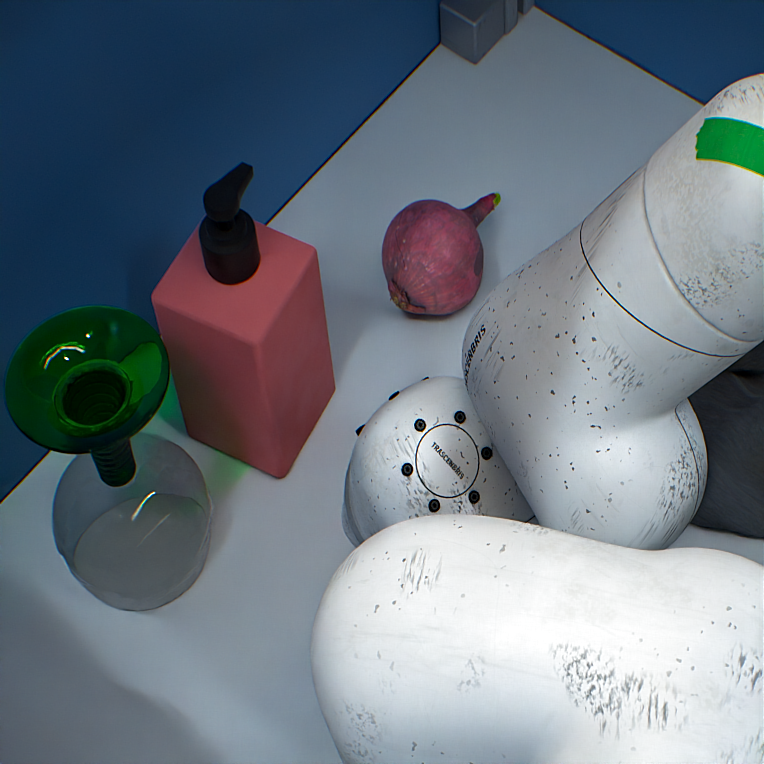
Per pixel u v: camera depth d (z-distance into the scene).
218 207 0.879
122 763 0.921
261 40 1.013
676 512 0.652
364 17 1.103
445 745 0.449
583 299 0.608
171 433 1.031
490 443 0.705
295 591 0.978
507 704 0.436
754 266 0.564
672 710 0.414
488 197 1.080
